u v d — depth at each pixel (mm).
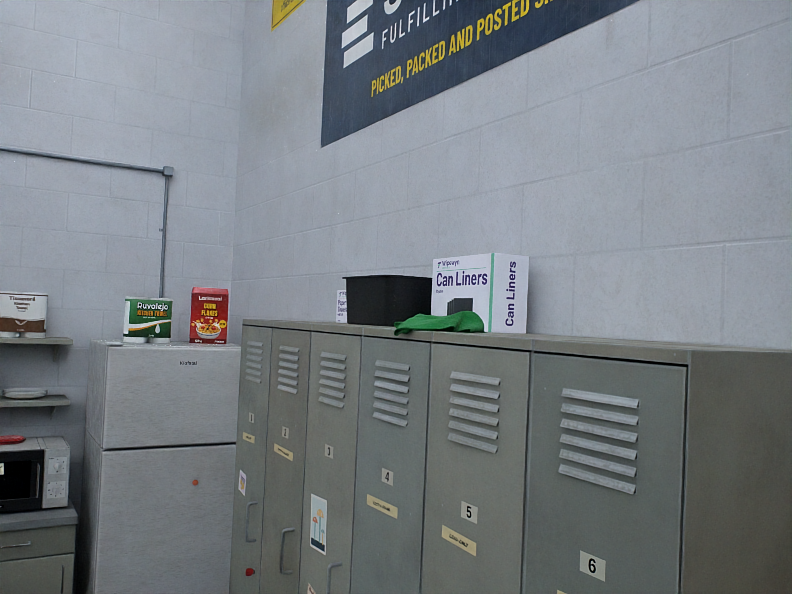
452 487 1354
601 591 1024
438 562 1381
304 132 3279
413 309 2073
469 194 2131
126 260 3832
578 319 1716
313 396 1933
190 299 4008
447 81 2262
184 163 3990
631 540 982
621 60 1640
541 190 1854
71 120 3692
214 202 4078
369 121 2716
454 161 2209
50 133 3641
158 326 3471
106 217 3780
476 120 2119
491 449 1253
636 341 1368
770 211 1310
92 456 3323
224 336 3703
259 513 2246
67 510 3209
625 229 1604
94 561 3112
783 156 1294
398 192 2500
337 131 2962
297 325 2061
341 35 2977
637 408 985
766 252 1312
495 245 2010
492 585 1236
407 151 2461
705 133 1437
